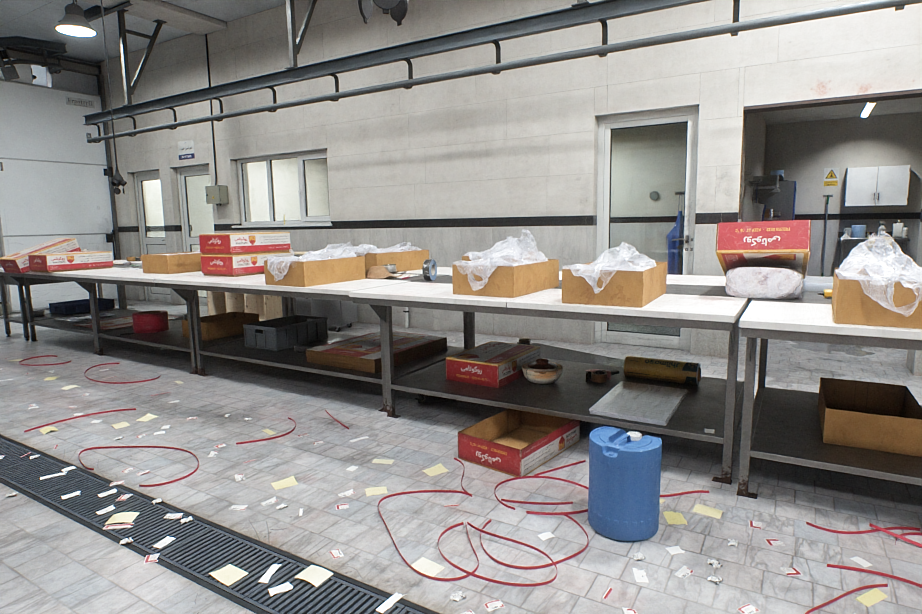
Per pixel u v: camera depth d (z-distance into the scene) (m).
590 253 5.612
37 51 8.869
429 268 3.839
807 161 9.349
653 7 3.884
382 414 3.746
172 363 5.253
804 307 2.458
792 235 2.619
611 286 2.583
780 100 4.620
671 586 1.929
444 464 2.951
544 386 3.549
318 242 7.473
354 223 7.113
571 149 5.572
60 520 2.432
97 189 9.614
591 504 2.285
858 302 2.027
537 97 5.678
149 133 9.066
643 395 3.243
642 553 2.126
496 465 2.853
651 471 2.167
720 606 1.822
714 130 4.901
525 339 4.254
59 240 5.991
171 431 3.492
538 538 2.243
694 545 2.170
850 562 2.036
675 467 2.861
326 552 2.171
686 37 3.816
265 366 5.083
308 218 7.642
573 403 3.207
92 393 4.328
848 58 4.351
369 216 6.976
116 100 9.421
